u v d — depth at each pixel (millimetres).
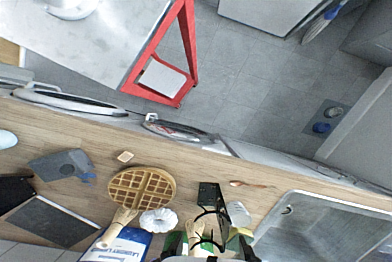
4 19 241
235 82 1126
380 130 967
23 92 533
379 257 492
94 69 268
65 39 251
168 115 1202
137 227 422
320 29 875
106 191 379
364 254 480
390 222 450
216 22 996
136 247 363
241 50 1055
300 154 1344
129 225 419
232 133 1264
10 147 334
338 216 586
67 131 323
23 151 337
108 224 416
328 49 1063
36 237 428
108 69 268
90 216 405
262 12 831
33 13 239
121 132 326
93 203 391
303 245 596
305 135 1282
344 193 395
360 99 1174
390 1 834
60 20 242
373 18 891
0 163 347
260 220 422
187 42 432
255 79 1122
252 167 363
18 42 252
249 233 417
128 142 335
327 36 1035
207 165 358
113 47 257
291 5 737
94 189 376
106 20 243
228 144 770
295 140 1297
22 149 336
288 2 726
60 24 244
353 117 1161
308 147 1322
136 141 334
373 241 473
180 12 307
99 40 253
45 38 250
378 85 1094
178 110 1190
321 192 392
